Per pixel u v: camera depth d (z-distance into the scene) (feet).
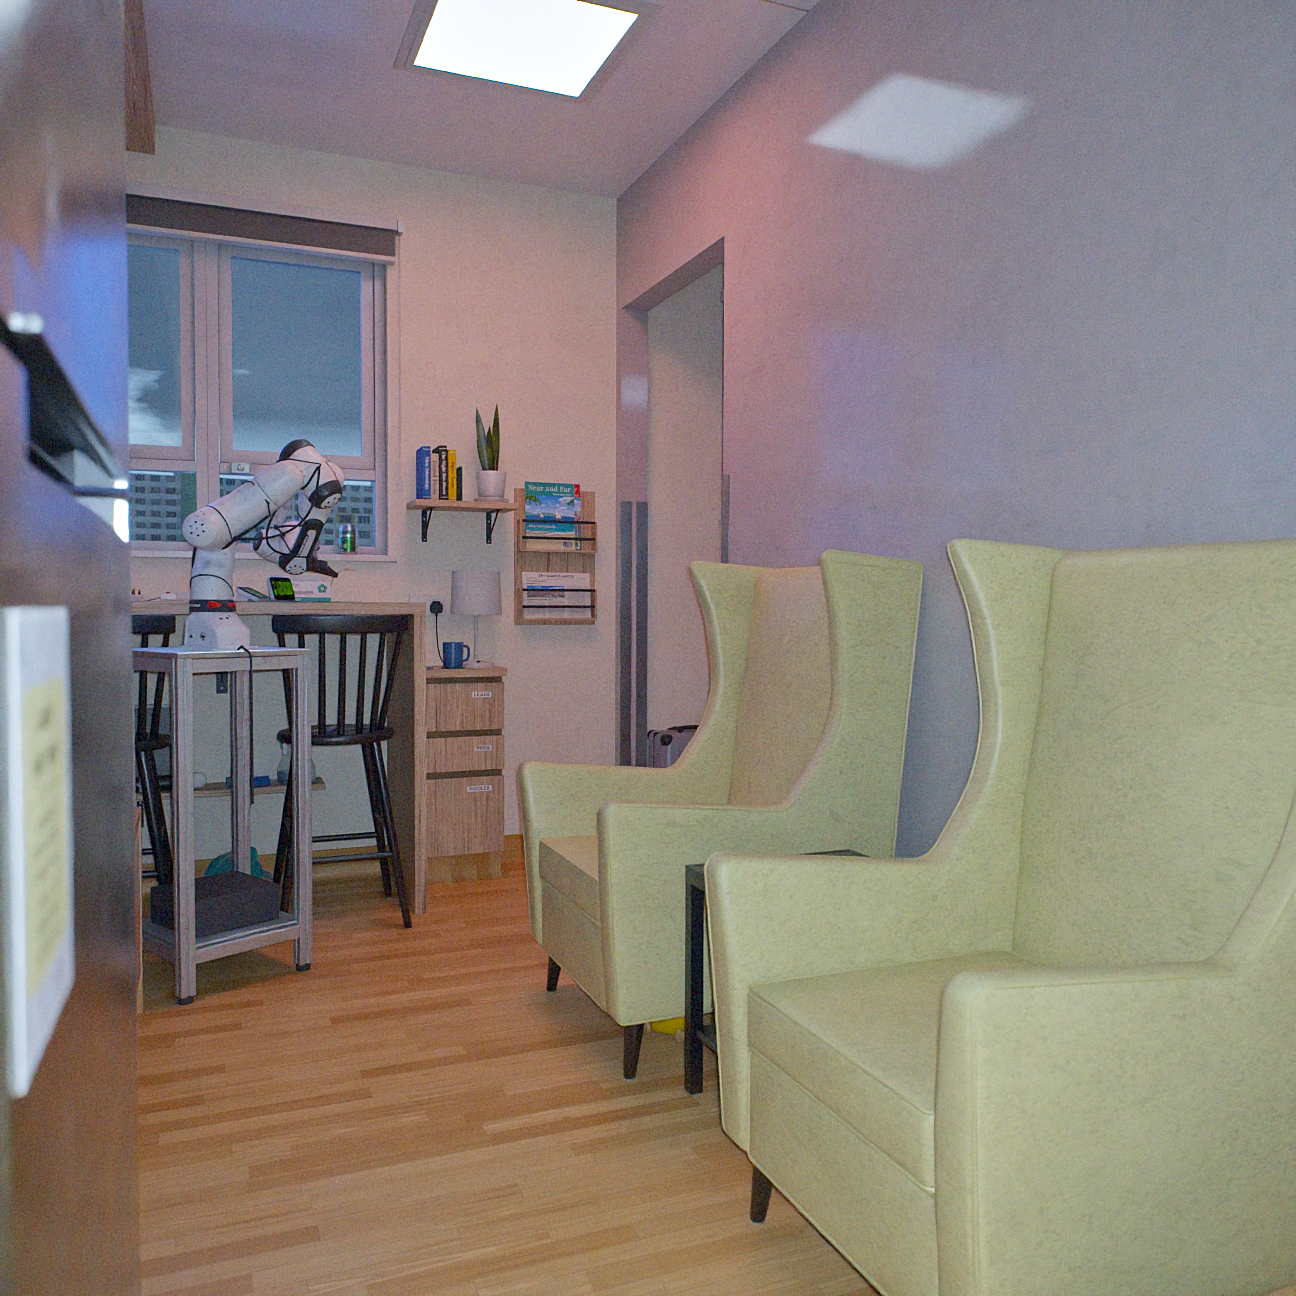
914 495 8.682
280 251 13.374
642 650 14.965
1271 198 5.767
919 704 8.649
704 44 10.722
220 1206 6.217
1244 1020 4.561
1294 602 5.127
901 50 8.782
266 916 10.128
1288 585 5.163
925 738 8.582
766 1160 5.684
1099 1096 4.237
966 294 8.068
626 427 14.769
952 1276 4.205
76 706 1.796
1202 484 6.182
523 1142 6.971
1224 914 5.242
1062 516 7.191
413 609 11.950
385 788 11.638
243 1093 7.653
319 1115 7.328
